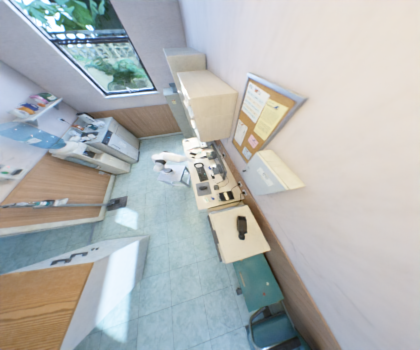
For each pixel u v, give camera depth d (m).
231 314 1.092
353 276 0.319
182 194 1.893
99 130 1.724
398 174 0.185
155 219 1.651
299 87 0.288
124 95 1.772
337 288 0.390
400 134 0.171
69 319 0.660
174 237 1.504
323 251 0.395
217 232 0.774
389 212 0.209
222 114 0.700
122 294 1.005
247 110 0.541
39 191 1.140
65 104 1.697
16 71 1.285
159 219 1.650
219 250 0.734
